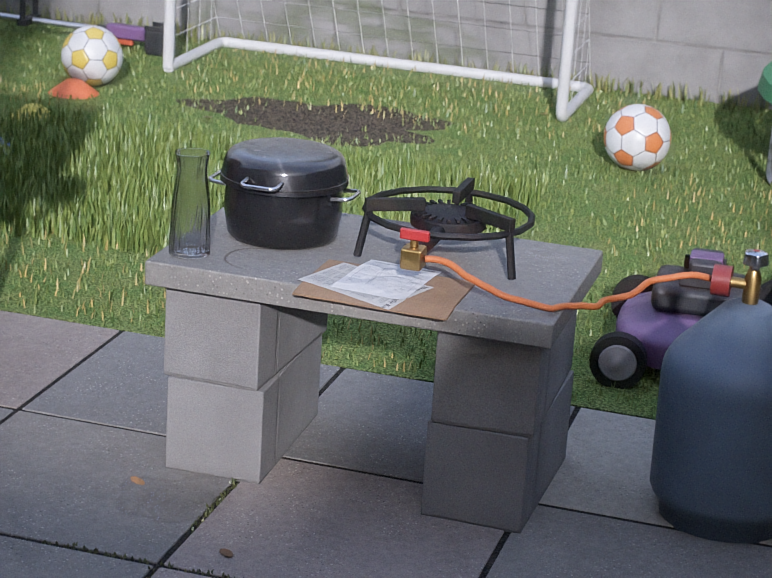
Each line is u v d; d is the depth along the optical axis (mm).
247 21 7887
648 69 7476
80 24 7668
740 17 7320
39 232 5335
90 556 3537
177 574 3492
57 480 3835
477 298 3662
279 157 3840
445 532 3728
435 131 6727
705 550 3727
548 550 3683
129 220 5341
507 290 3718
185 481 3869
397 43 7733
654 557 3684
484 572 3584
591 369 4509
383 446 4100
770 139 6294
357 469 3983
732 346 3678
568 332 3930
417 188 3990
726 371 3658
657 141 6290
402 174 6011
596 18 7477
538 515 3828
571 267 3881
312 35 7825
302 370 4074
